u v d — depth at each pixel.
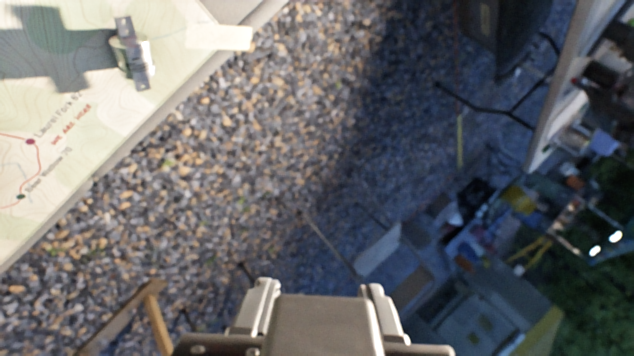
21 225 0.352
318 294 3.437
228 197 1.702
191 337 0.127
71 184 0.360
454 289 11.229
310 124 1.757
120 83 0.330
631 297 15.881
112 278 1.538
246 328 0.142
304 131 1.750
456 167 3.617
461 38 2.174
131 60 0.298
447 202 3.901
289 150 1.785
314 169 2.037
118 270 1.545
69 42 0.285
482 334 10.604
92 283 1.492
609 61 1.480
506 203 3.867
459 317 10.942
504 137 4.170
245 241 2.026
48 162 0.332
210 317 2.335
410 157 2.794
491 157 4.360
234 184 1.671
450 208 4.174
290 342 0.096
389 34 1.724
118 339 1.849
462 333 10.772
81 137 0.337
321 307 0.112
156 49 0.332
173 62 0.350
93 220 1.307
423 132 2.670
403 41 1.824
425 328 8.290
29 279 1.287
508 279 8.146
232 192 1.705
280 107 1.550
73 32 0.282
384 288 5.102
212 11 0.345
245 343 0.126
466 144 3.480
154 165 1.330
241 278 2.271
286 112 1.603
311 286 3.169
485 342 10.509
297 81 1.522
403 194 3.221
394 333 0.148
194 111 1.299
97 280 1.504
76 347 1.681
